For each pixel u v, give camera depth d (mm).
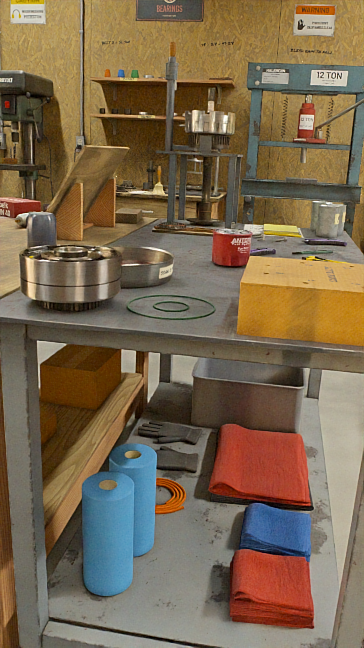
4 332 969
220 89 3609
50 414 1848
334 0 3356
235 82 3585
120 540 1235
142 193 3342
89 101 3773
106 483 1267
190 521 1549
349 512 1883
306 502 1615
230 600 1229
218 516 1576
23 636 1168
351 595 1002
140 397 2390
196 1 3485
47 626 1184
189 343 922
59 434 1865
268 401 2008
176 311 1001
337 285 877
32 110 3500
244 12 3459
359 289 857
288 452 1868
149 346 936
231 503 1634
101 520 1208
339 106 3522
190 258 1503
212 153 1958
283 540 1443
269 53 3503
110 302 1042
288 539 1448
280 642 1168
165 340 928
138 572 1350
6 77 3322
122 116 3551
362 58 3421
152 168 3735
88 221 2027
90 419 1979
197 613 1235
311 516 1593
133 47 3628
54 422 1853
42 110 3740
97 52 3674
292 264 1028
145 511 1372
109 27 3617
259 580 1271
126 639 1162
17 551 1103
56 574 1329
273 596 1228
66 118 3831
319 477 1791
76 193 1657
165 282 1208
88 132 3833
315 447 1977
